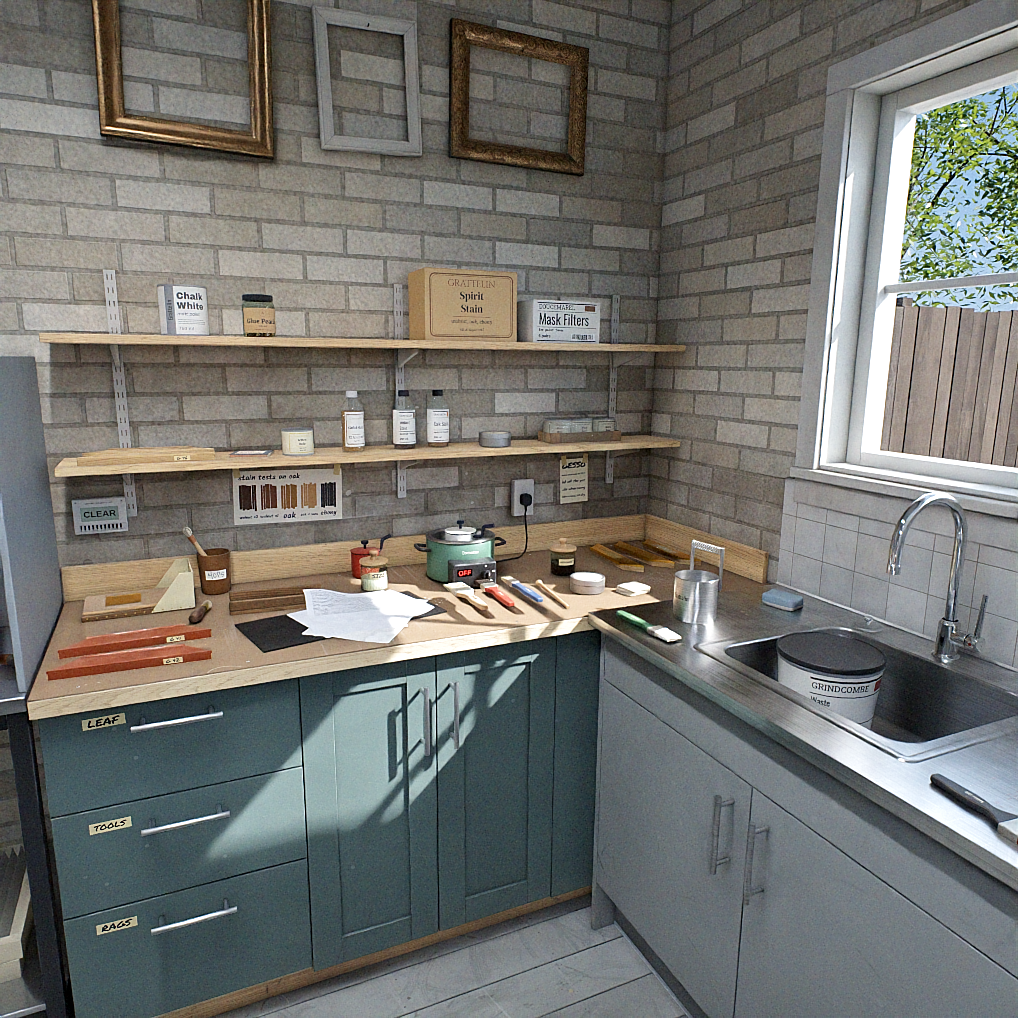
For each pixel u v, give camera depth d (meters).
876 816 1.156
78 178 1.785
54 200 1.774
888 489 1.724
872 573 1.806
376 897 1.809
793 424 2.009
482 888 1.935
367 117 2.028
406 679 1.726
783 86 1.953
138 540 1.988
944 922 1.063
